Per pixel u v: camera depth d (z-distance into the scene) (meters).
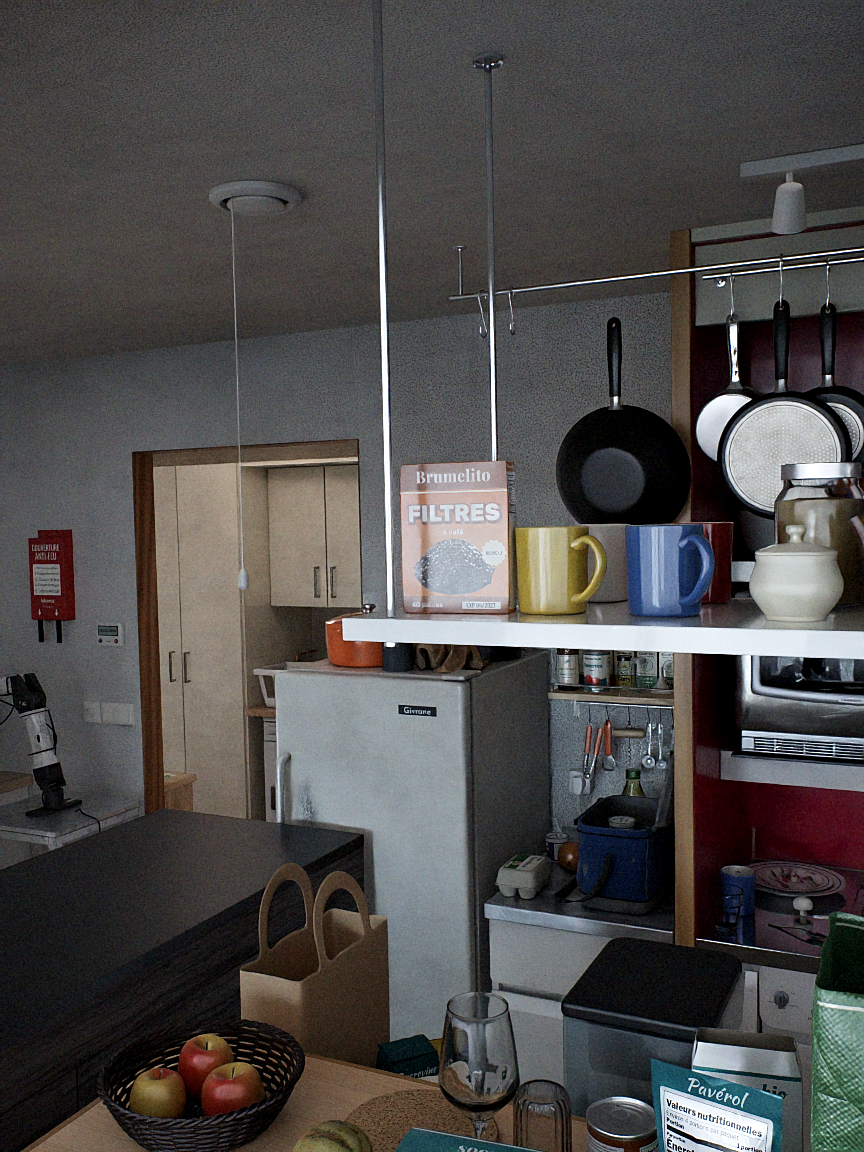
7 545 4.078
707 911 2.492
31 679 3.686
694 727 2.358
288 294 2.868
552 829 3.176
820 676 2.422
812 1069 0.919
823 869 2.750
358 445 3.382
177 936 2.029
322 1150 1.112
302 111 1.587
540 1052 2.605
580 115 1.625
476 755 2.654
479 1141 1.075
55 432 3.937
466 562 1.198
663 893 2.613
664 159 1.836
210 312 3.092
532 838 3.015
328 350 3.411
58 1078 1.768
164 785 4.078
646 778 3.041
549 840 2.916
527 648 3.176
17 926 2.092
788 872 2.751
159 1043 1.403
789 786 2.871
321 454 5.887
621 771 3.072
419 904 2.668
